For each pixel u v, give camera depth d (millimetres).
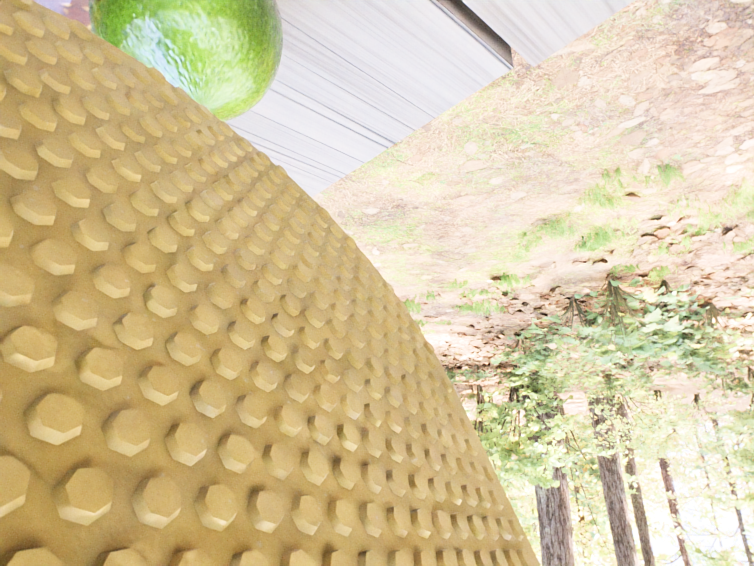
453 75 198
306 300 61
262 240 62
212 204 56
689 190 1909
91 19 117
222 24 115
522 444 6038
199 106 73
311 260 69
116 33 112
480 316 3903
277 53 134
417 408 65
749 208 1974
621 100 1371
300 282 61
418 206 1996
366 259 91
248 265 53
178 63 115
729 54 1205
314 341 54
